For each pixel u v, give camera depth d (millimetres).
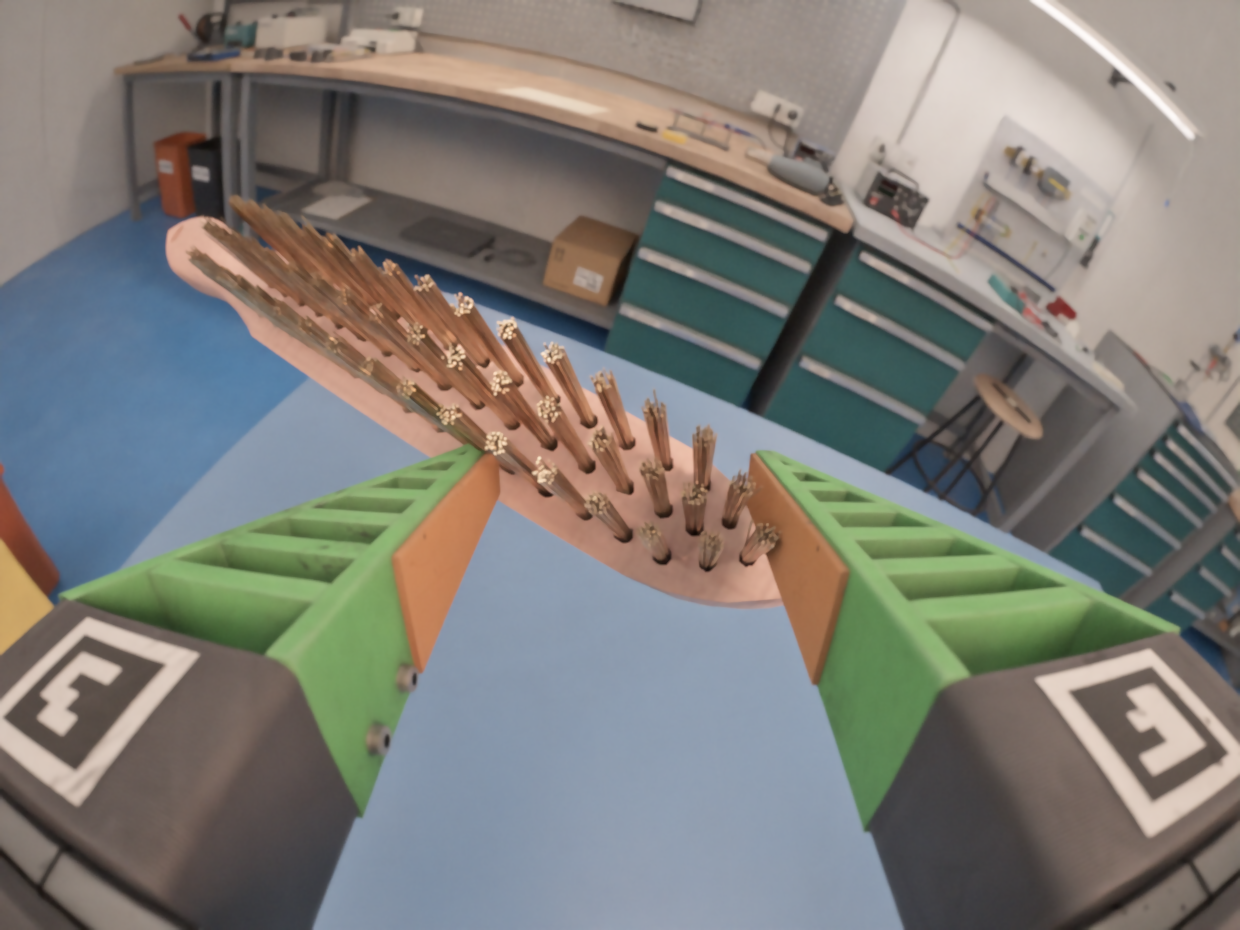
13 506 628
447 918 233
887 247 1289
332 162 2288
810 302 1700
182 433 1239
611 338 1759
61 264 1518
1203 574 1491
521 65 1834
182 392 1333
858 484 645
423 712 323
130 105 1476
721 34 1544
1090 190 1299
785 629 459
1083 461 1774
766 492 92
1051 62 1225
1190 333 1592
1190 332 1589
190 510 356
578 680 375
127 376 1287
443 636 367
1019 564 55
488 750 320
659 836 307
